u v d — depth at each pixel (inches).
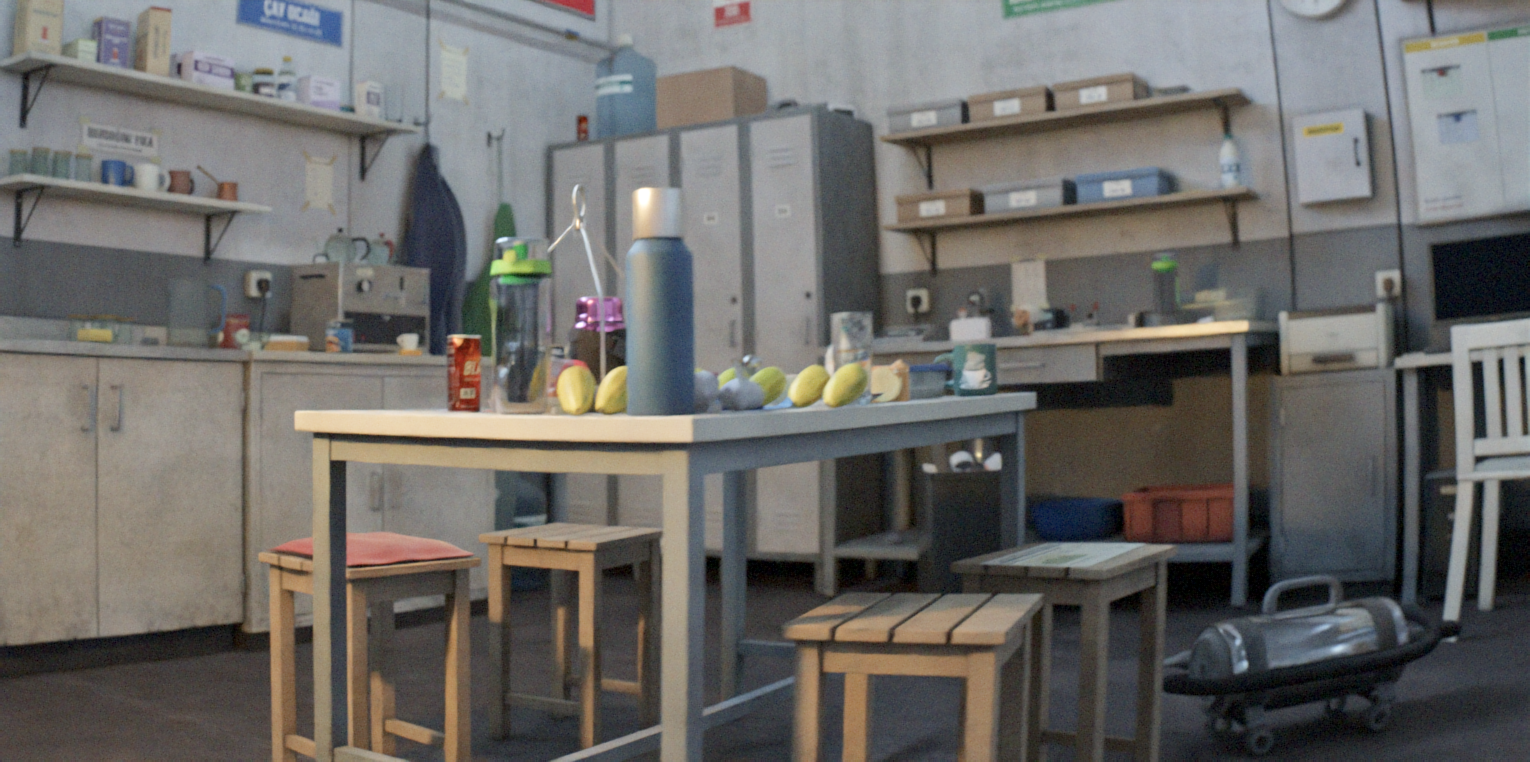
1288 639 89.25
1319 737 88.25
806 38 224.19
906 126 200.72
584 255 224.68
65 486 134.37
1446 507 131.81
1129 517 159.89
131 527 139.65
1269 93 172.39
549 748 108.21
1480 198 149.77
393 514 167.39
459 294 206.36
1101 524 167.13
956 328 179.36
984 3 203.75
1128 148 185.72
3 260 155.07
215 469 149.05
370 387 167.26
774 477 196.09
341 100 199.35
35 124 160.59
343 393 163.83
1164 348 153.97
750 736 109.92
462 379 84.19
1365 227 161.14
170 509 143.75
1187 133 179.97
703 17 238.30
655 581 115.88
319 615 83.44
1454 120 153.34
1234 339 148.05
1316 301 164.28
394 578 94.43
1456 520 112.89
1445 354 130.38
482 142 221.46
